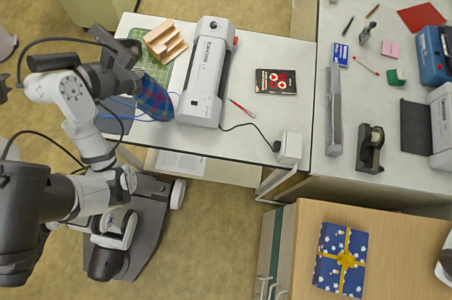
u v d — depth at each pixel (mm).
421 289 811
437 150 927
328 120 982
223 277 1615
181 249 1651
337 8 1162
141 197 1569
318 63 1068
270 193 1785
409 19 1160
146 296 1562
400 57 1100
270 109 994
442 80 1007
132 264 1457
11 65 1978
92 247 1471
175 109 975
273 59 1062
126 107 967
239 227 1709
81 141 574
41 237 700
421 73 1061
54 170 1757
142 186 1566
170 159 1569
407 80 1067
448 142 884
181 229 1687
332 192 1238
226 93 1005
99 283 1569
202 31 974
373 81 1056
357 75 1060
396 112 1019
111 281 1576
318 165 938
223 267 1633
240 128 965
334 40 1107
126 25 1077
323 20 1136
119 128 941
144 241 1496
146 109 893
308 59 1071
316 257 822
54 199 419
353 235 803
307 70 1055
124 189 625
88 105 537
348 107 1014
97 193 541
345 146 965
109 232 1500
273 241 1244
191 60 1006
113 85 605
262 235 1548
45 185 404
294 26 1927
